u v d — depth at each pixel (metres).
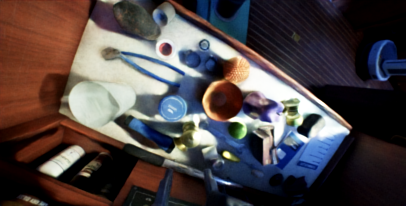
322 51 1.356
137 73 0.361
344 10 1.225
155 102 0.386
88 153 0.382
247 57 0.392
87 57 0.331
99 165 0.338
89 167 0.315
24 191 0.171
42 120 0.289
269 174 0.515
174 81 0.380
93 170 0.314
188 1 1.078
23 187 0.162
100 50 0.333
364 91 1.050
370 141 0.469
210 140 0.440
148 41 0.345
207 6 0.992
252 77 0.409
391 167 0.373
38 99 0.270
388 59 1.245
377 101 0.923
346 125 0.476
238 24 0.956
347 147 0.510
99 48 0.331
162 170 0.371
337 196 0.493
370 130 0.901
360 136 0.513
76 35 0.299
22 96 0.229
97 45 0.328
